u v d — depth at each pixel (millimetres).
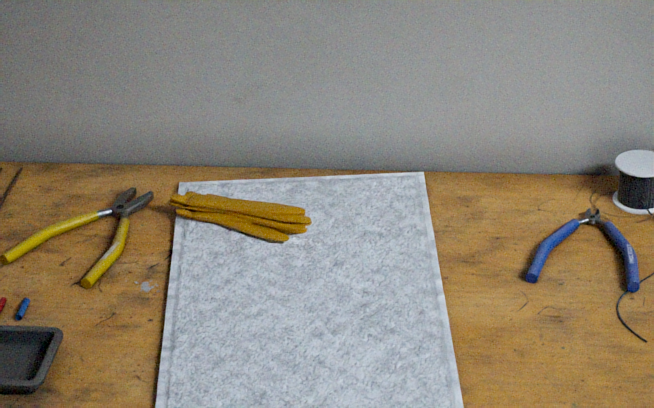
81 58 1440
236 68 1427
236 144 1468
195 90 1444
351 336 1218
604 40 1372
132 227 1385
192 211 1382
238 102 1445
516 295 1268
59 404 1163
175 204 1381
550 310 1247
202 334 1229
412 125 1437
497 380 1169
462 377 1174
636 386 1156
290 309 1255
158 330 1243
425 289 1273
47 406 1161
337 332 1223
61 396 1171
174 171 1473
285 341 1215
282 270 1306
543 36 1376
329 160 1466
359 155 1459
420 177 1437
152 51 1428
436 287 1275
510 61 1392
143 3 1404
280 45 1410
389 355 1194
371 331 1223
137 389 1176
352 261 1314
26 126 1484
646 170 1360
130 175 1469
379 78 1416
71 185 1456
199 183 1442
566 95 1403
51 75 1453
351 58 1409
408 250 1326
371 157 1459
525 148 1436
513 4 1364
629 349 1197
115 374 1193
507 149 1438
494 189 1421
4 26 1432
